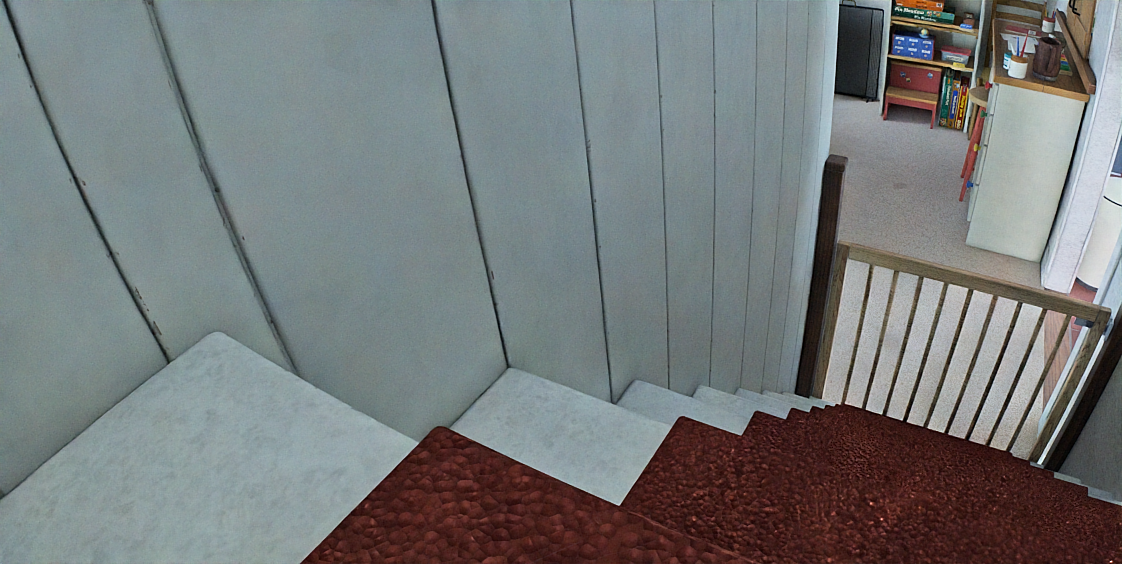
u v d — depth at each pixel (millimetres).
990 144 2640
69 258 241
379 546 195
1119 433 1225
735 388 1318
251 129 309
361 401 426
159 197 274
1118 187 2329
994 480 818
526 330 582
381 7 357
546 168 546
